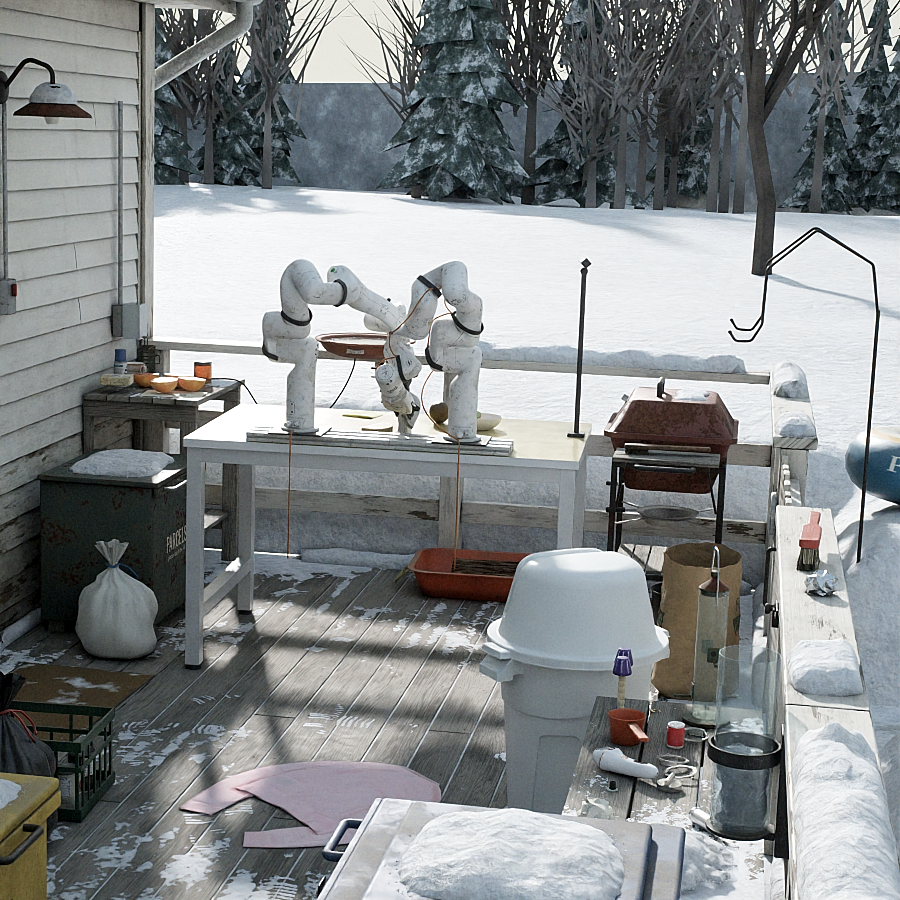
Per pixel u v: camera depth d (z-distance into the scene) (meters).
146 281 7.537
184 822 4.758
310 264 5.701
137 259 7.481
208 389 7.161
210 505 7.803
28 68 6.274
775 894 4.372
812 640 3.234
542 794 4.695
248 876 4.430
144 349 7.570
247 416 6.407
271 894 4.334
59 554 6.374
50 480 6.319
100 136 6.986
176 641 6.400
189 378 7.073
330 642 6.453
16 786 3.604
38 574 6.643
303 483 7.761
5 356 6.219
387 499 7.532
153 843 4.614
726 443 6.587
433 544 7.627
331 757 5.281
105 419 7.220
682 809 3.767
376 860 2.760
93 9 6.805
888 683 5.936
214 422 6.255
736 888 3.381
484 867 2.613
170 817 4.789
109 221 7.134
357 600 7.036
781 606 3.606
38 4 6.291
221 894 4.324
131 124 7.301
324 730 5.517
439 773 5.186
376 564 7.568
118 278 7.219
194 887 4.358
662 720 4.335
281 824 4.767
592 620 4.565
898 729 5.706
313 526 7.715
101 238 7.049
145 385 7.129
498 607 7.010
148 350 7.356
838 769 2.533
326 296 5.656
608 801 3.797
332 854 2.832
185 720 5.561
